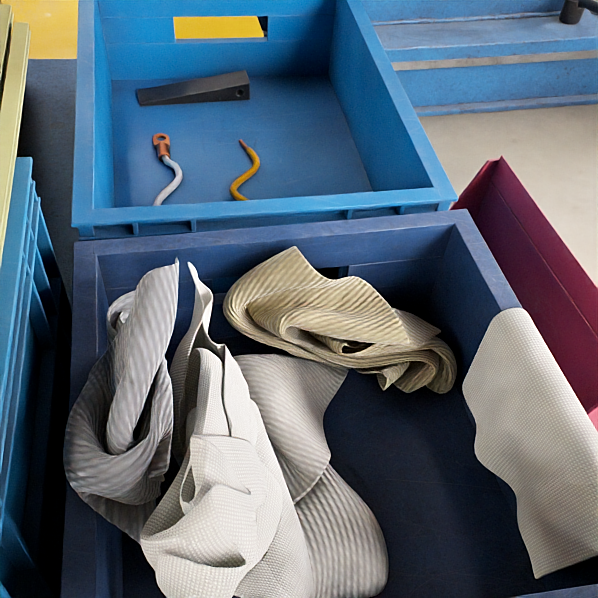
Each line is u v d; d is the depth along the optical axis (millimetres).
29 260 420
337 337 490
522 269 668
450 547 465
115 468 311
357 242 515
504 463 450
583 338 589
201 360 389
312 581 373
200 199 691
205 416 339
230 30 1115
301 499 442
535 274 647
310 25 815
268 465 409
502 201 685
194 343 456
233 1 779
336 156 754
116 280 496
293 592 339
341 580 424
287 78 855
